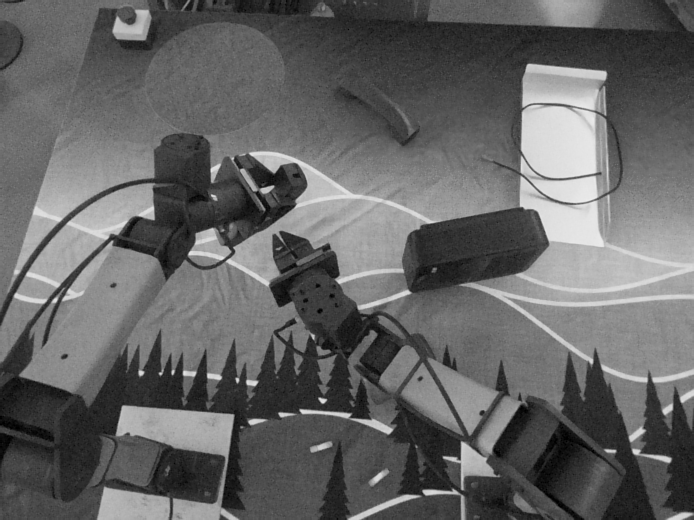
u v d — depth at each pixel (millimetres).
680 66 1159
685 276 985
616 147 1089
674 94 1133
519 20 2234
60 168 1105
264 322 974
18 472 500
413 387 598
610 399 908
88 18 2301
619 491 856
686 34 1191
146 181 528
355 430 901
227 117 1141
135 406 925
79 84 1184
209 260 1021
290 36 1218
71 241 1043
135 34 1168
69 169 1104
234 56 1201
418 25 1220
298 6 1640
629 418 896
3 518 865
